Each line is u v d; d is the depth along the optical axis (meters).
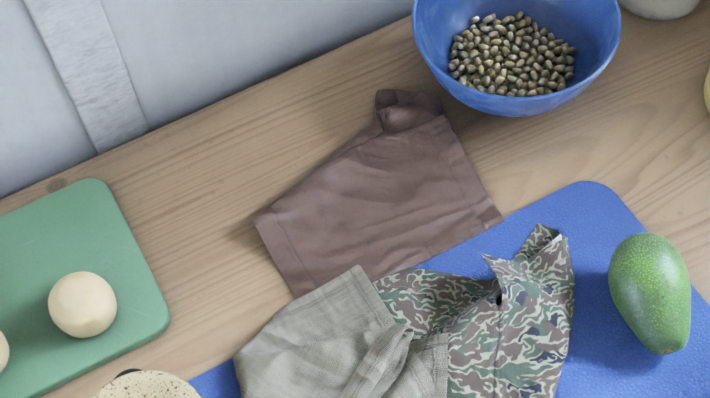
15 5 0.713
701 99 0.853
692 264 0.770
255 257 0.791
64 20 0.740
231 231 0.805
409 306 0.754
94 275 0.744
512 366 0.719
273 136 0.854
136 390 0.639
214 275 0.784
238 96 0.879
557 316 0.726
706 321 0.740
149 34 0.799
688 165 0.818
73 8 0.736
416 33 0.815
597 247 0.778
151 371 0.642
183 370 0.743
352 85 0.879
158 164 0.844
